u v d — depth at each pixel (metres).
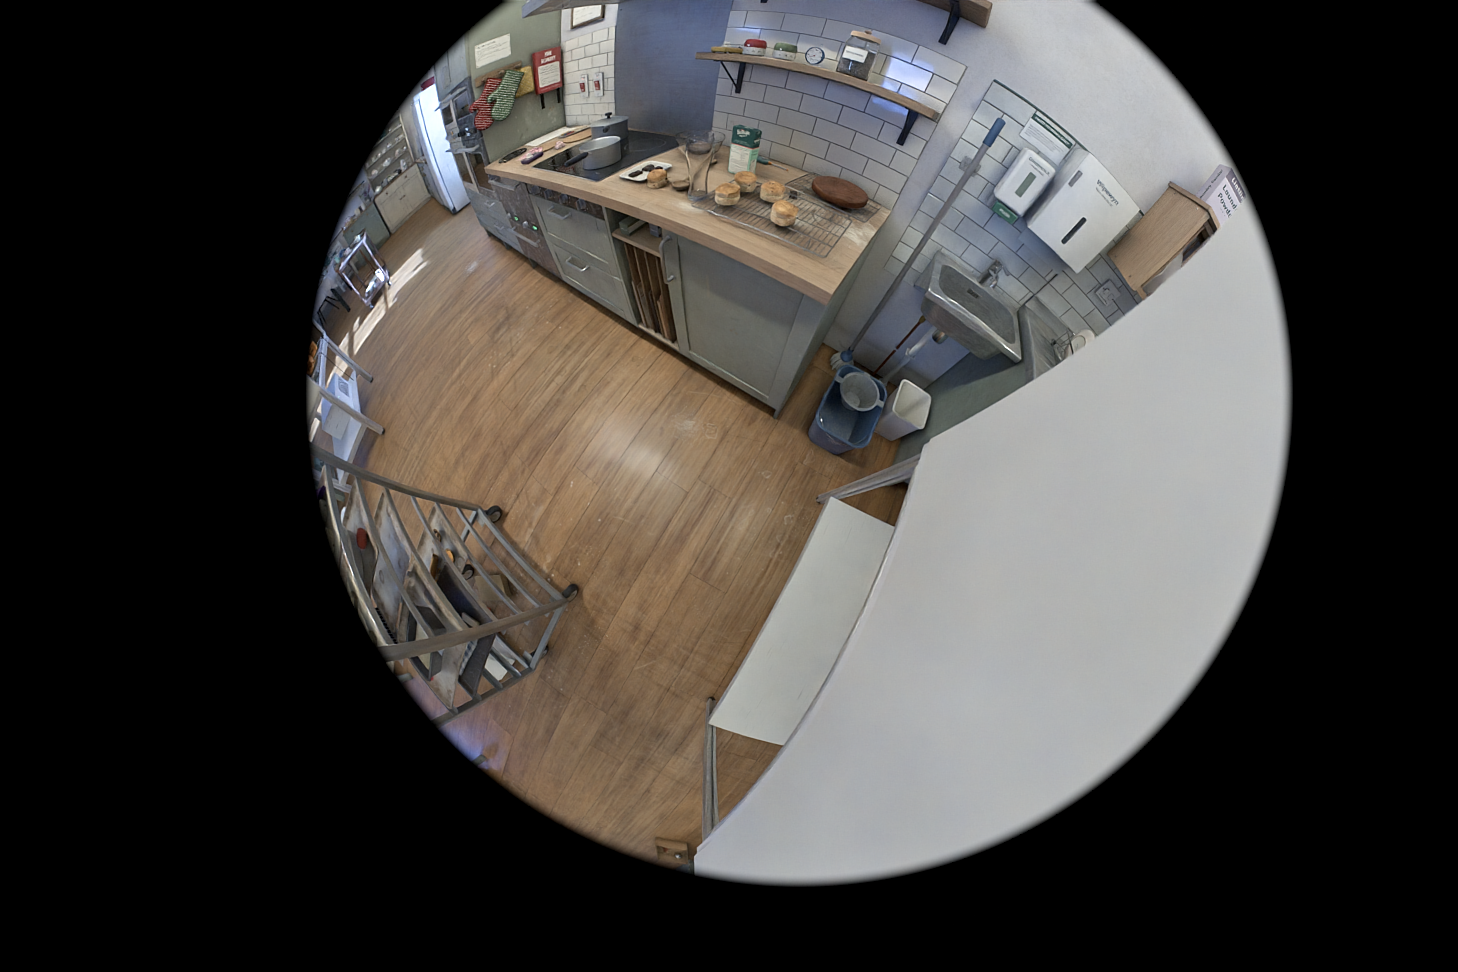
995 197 0.646
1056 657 0.107
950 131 0.591
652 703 0.683
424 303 1.021
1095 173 0.361
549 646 0.656
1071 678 0.081
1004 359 0.924
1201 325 0.082
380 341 0.704
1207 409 0.071
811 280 0.620
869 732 0.192
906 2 0.266
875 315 1.257
